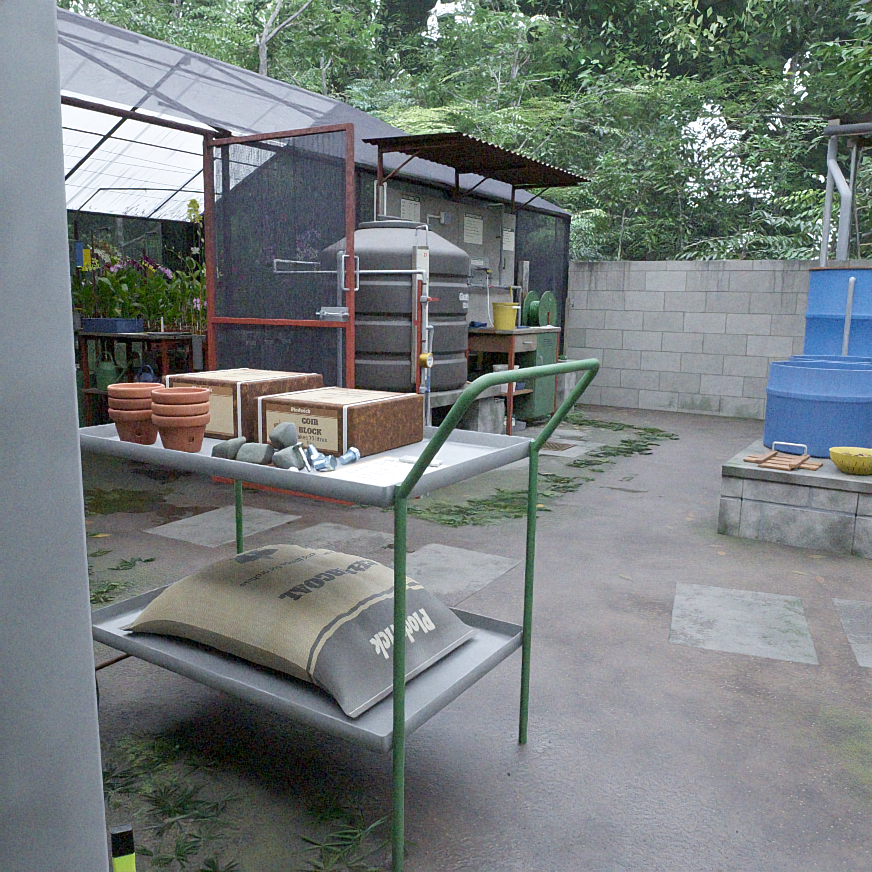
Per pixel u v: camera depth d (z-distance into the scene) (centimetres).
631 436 644.1
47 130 16.4
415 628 179.9
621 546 352.9
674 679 228.1
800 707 212.9
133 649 181.7
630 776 180.9
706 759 188.0
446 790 174.9
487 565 324.0
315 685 169.7
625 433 658.3
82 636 18.4
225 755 185.3
